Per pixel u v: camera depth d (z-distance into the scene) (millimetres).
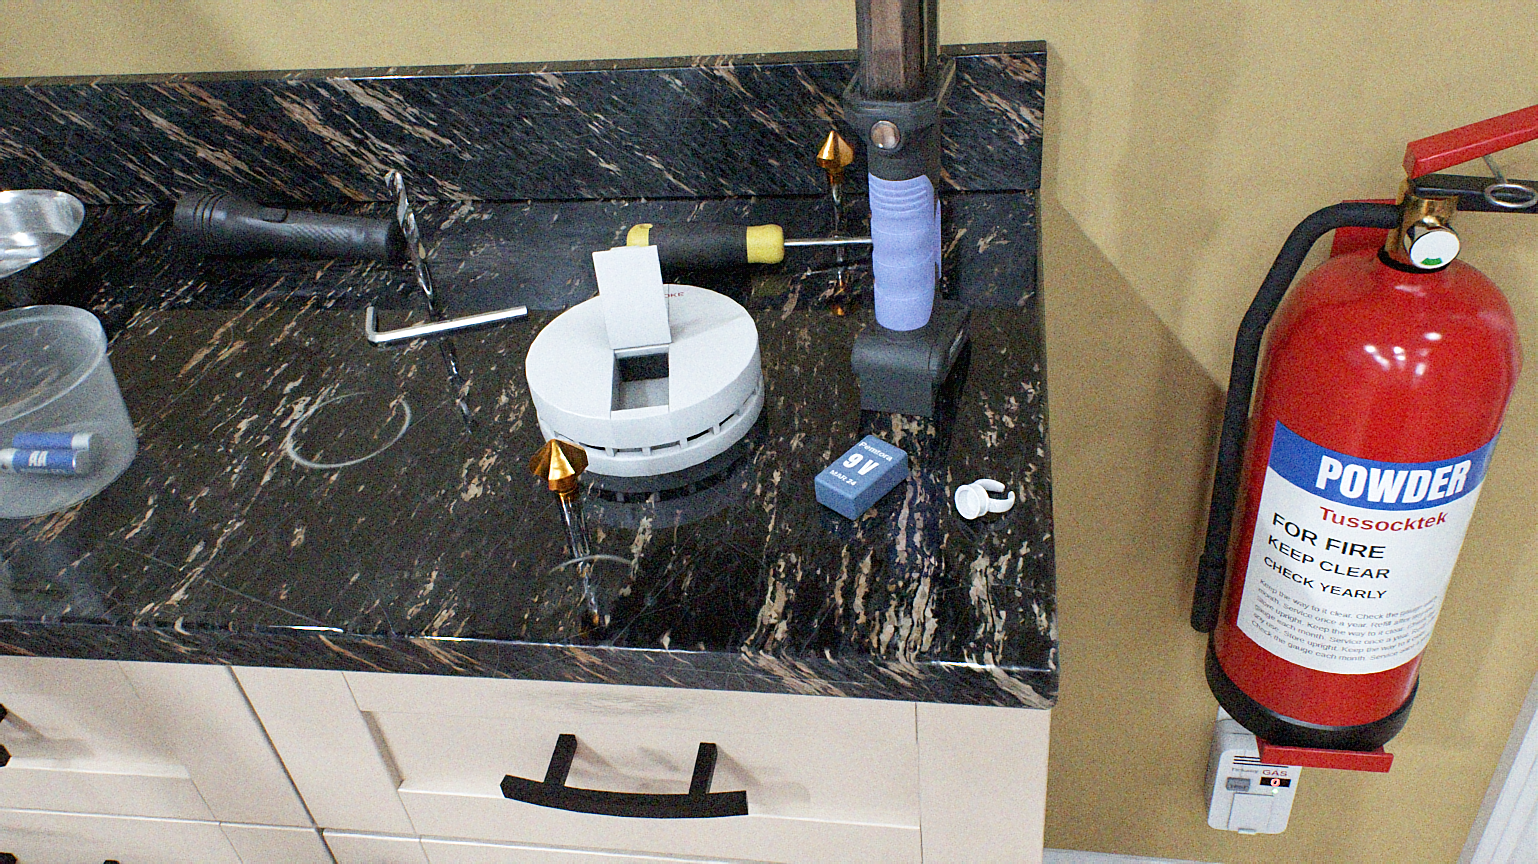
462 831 743
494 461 701
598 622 596
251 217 895
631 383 712
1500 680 1127
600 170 918
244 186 977
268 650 625
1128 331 959
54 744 764
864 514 635
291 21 905
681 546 631
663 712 641
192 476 720
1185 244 905
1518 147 827
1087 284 938
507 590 620
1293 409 816
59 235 950
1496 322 763
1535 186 743
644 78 867
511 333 803
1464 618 1088
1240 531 922
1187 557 1094
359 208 963
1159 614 1143
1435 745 1193
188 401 780
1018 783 632
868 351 678
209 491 708
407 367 785
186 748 731
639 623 593
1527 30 781
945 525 622
